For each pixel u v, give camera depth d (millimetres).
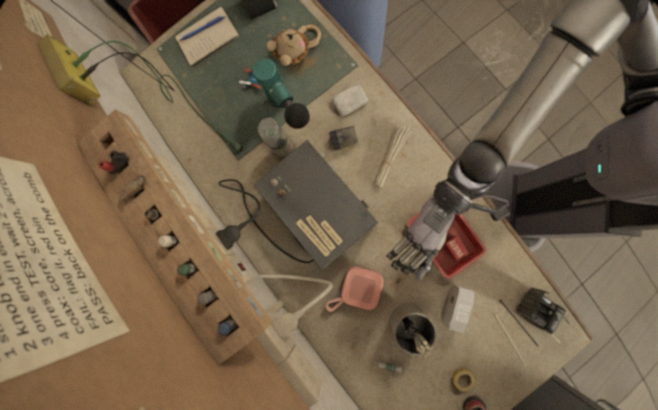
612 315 1525
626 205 734
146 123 803
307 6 830
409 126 784
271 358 512
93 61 735
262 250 792
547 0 1673
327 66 810
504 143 455
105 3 1323
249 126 816
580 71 386
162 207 401
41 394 182
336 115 801
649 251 1528
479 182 496
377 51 1527
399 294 757
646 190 508
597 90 1614
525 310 684
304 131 805
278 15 833
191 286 391
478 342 733
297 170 687
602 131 610
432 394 733
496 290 738
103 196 402
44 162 334
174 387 296
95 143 417
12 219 248
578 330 713
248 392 396
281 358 531
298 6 830
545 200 1125
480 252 727
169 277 393
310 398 522
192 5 1096
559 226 1024
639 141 496
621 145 542
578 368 1521
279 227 793
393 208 773
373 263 767
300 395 523
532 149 1625
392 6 1746
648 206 660
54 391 192
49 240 274
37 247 257
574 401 765
